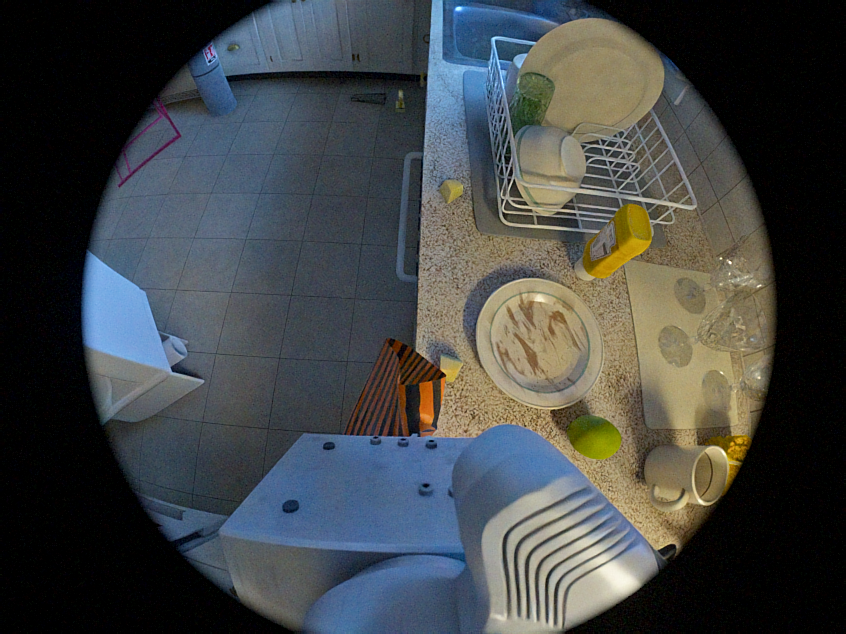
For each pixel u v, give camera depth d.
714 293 0.527
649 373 0.461
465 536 0.055
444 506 0.108
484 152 0.593
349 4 1.473
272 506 0.102
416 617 0.058
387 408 0.302
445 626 0.055
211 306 1.370
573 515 0.052
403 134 1.836
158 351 0.907
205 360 1.283
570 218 0.552
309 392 1.278
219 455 1.157
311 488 0.116
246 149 1.717
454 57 0.712
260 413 1.231
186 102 1.863
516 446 0.059
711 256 0.562
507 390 0.418
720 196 0.537
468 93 0.657
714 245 0.562
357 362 1.338
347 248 1.529
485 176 0.570
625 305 0.503
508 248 0.523
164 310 1.343
